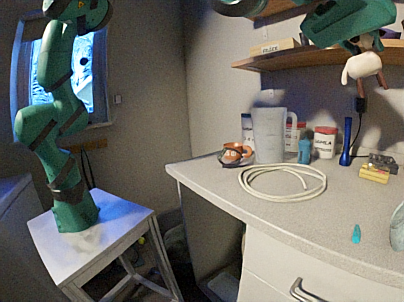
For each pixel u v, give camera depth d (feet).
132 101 3.660
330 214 0.713
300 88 2.022
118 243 1.160
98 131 3.267
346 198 0.804
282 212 0.844
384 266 0.252
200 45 3.625
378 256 0.315
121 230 1.288
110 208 1.643
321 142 1.557
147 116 3.946
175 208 4.630
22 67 1.997
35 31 1.826
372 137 1.289
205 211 2.253
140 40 3.467
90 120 3.444
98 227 1.282
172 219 4.560
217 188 1.237
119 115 3.522
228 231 2.652
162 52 3.881
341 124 1.629
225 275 2.471
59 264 0.711
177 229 4.330
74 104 1.194
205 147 4.239
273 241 0.824
